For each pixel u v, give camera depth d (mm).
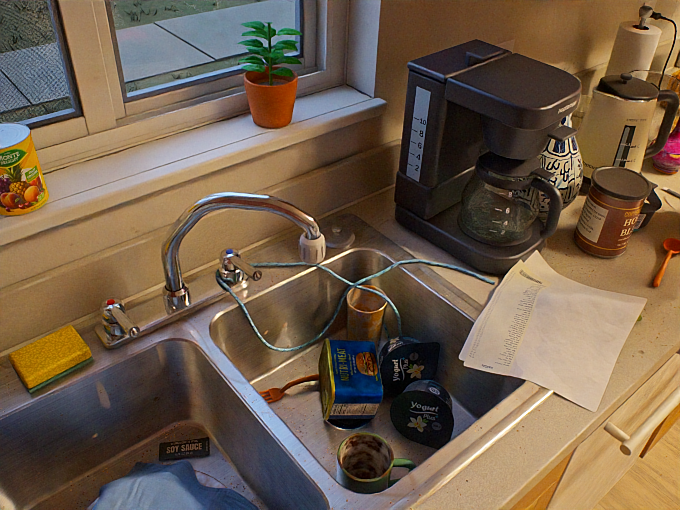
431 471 763
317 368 1126
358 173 1203
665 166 1369
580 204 1271
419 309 1080
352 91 1171
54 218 824
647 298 1043
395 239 1148
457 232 1100
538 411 846
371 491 861
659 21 1767
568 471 1062
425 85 987
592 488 1383
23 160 778
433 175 1065
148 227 970
